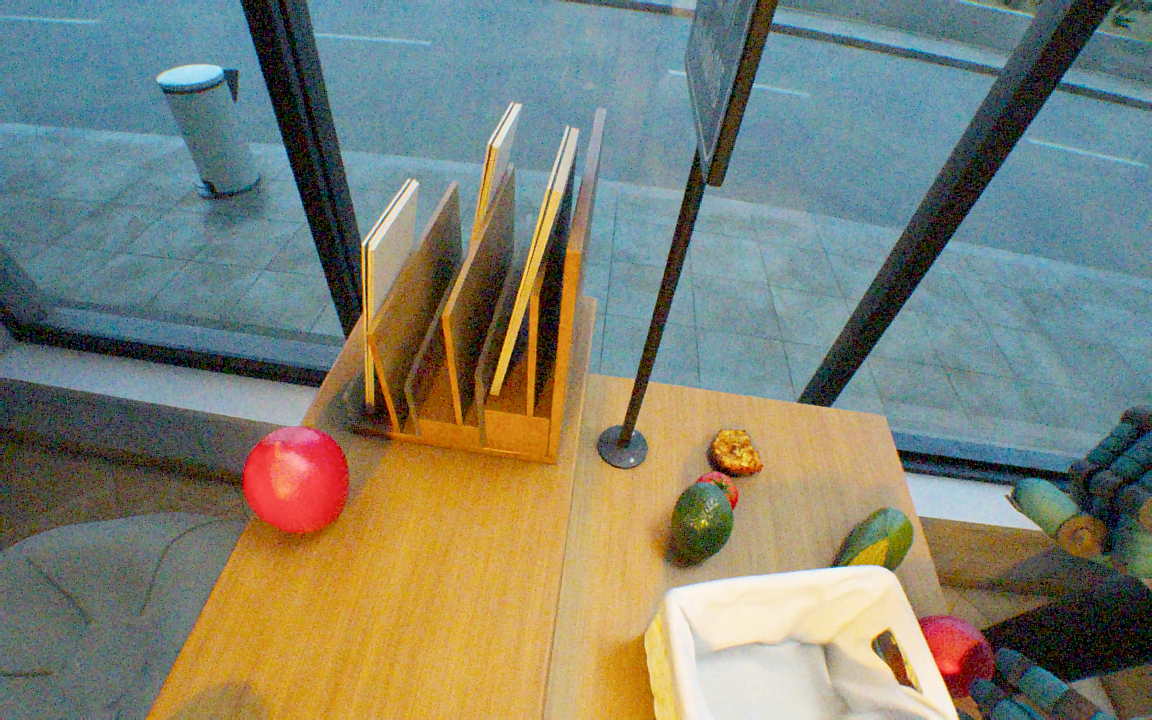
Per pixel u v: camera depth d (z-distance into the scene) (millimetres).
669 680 443
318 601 396
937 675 399
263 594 395
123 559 1120
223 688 348
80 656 1032
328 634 381
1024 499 340
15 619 1004
